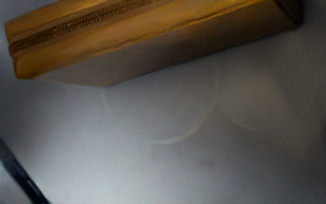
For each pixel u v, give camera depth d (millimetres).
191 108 310
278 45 297
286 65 295
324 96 289
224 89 305
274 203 296
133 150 319
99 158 325
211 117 307
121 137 321
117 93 322
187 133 310
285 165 295
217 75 306
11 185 480
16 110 341
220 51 306
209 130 307
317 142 290
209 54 307
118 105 322
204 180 307
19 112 341
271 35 298
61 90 332
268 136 298
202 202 307
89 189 327
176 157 312
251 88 301
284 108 295
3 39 345
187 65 311
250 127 300
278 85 296
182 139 311
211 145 306
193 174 309
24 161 339
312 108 291
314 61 291
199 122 308
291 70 295
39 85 337
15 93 342
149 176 316
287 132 295
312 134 291
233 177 303
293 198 293
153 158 316
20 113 340
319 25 291
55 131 333
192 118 310
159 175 315
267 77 298
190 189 309
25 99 339
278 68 297
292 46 295
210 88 307
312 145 291
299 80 293
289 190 294
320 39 290
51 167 334
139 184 318
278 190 296
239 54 303
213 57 307
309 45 292
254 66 300
